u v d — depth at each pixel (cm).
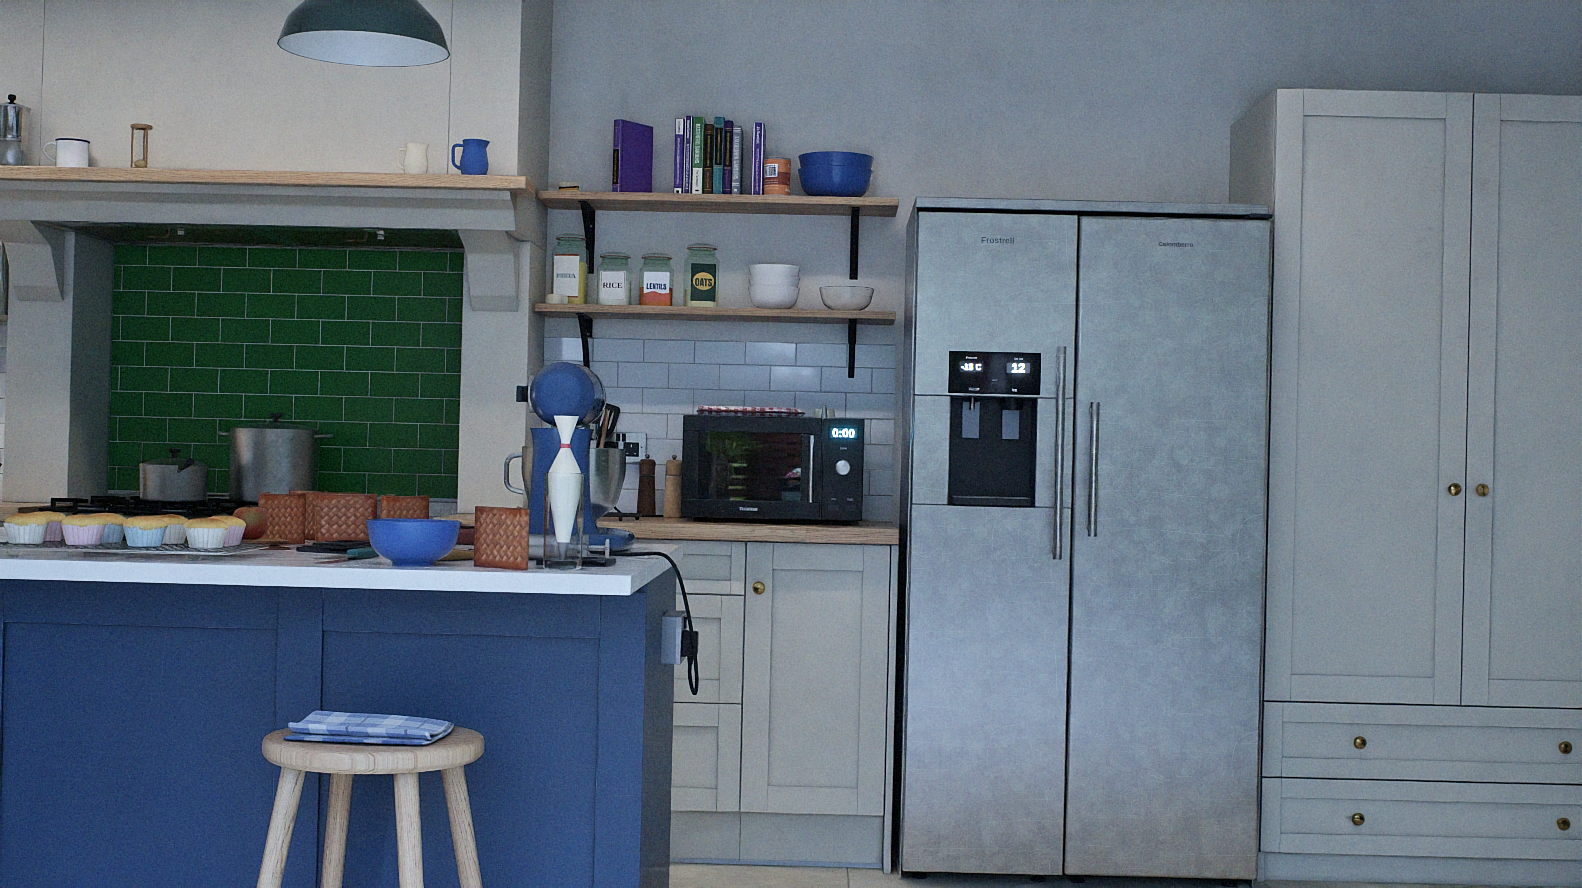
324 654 310.5
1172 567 483.3
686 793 499.8
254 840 310.4
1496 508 497.5
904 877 494.6
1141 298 484.1
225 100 506.6
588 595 308.9
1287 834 496.9
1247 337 483.5
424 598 309.4
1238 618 482.9
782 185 535.9
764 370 557.7
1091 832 483.1
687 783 500.6
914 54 558.8
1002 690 483.8
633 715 308.6
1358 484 498.2
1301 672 498.0
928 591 484.4
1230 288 483.7
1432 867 500.6
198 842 310.6
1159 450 483.7
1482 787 496.2
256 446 516.7
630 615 308.8
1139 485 483.7
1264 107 512.6
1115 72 557.7
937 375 484.8
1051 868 483.2
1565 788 495.8
